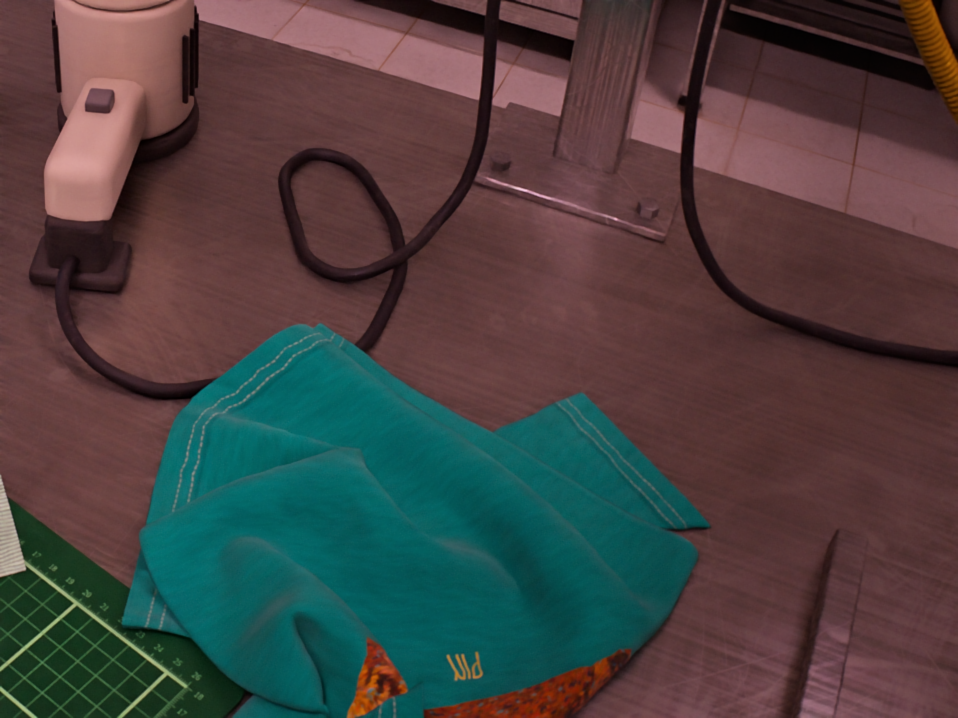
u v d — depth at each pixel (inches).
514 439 23.26
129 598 20.71
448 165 30.00
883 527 21.10
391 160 30.21
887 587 20.09
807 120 84.05
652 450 22.95
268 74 33.20
